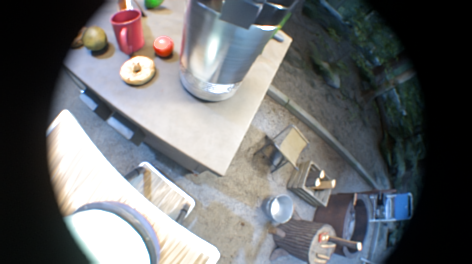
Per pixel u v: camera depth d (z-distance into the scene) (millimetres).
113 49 274
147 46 317
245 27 141
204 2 128
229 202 1195
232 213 1174
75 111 845
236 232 1132
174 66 331
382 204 1315
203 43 184
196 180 1148
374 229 2019
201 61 218
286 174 1511
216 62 215
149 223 197
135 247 128
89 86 230
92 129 895
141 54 304
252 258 1099
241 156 1370
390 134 3023
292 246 1000
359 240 1225
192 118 311
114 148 948
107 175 194
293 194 1471
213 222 1091
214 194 1169
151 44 323
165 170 1074
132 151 1007
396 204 1700
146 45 316
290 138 1192
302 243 920
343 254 1025
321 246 870
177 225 228
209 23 152
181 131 293
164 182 925
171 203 900
